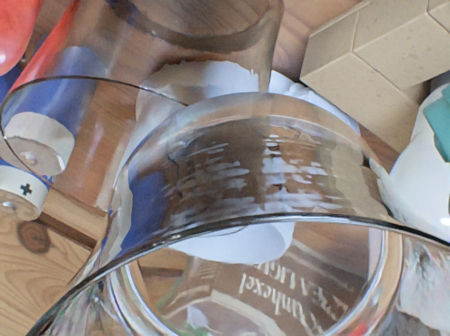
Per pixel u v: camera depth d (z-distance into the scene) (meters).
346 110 0.294
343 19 0.280
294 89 0.312
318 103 0.300
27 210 0.369
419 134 0.252
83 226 0.519
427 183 0.224
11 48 0.258
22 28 0.258
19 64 0.365
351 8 0.279
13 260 0.472
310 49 0.289
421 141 0.244
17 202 0.363
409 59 0.260
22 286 0.472
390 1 0.259
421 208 0.221
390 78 0.271
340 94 0.286
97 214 0.524
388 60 0.263
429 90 0.289
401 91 0.277
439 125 0.085
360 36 0.264
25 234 0.483
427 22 0.242
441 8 0.235
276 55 0.315
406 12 0.248
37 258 0.484
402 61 0.261
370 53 0.262
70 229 0.521
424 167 0.231
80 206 0.517
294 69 0.321
